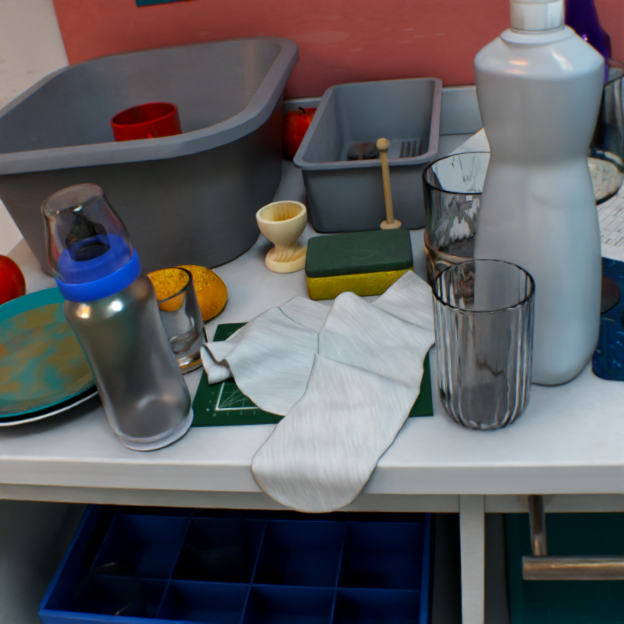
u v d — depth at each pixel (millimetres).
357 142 1002
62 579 843
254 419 574
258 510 1038
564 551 905
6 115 828
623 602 833
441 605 880
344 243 721
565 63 448
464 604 627
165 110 949
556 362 544
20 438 596
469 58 952
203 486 560
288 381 602
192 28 985
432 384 584
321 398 577
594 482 502
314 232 819
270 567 954
